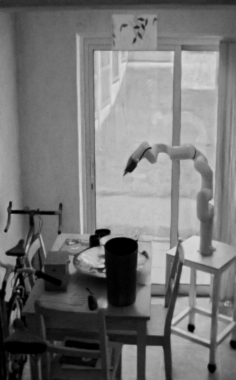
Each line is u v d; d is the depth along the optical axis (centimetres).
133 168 367.9
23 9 153.9
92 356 266.4
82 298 297.7
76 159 436.0
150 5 140.7
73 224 450.5
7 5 144.2
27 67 422.9
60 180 442.4
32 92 427.3
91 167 445.6
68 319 257.4
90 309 284.3
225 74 400.6
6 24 395.2
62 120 429.6
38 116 431.6
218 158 422.9
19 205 442.2
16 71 423.1
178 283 309.1
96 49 424.6
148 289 308.8
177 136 432.7
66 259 309.2
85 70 429.1
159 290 468.5
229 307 448.4
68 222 450.6
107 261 283.3
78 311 254.6
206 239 360.1
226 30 394.8
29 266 314.6
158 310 347.7
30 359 292.6
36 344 222.0
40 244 347.7
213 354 354.6
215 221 435.9
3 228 404.5
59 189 444.5
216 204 432.7
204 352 384.1
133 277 285.7
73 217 448.9
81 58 425.9
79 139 435.3
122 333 320.7
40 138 435.9
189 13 395.5
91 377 278.3
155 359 376.5
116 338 322.5
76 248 366.7
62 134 432.5
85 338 325.2
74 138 431.9
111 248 299.3
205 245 361.3
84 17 407.0
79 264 326.6
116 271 280.4
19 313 373.2
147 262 345.6
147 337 319.4
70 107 426.1
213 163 825.9
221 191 424.7
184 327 418.3
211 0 136.6
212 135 1008.8
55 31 412.7
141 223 629.3
